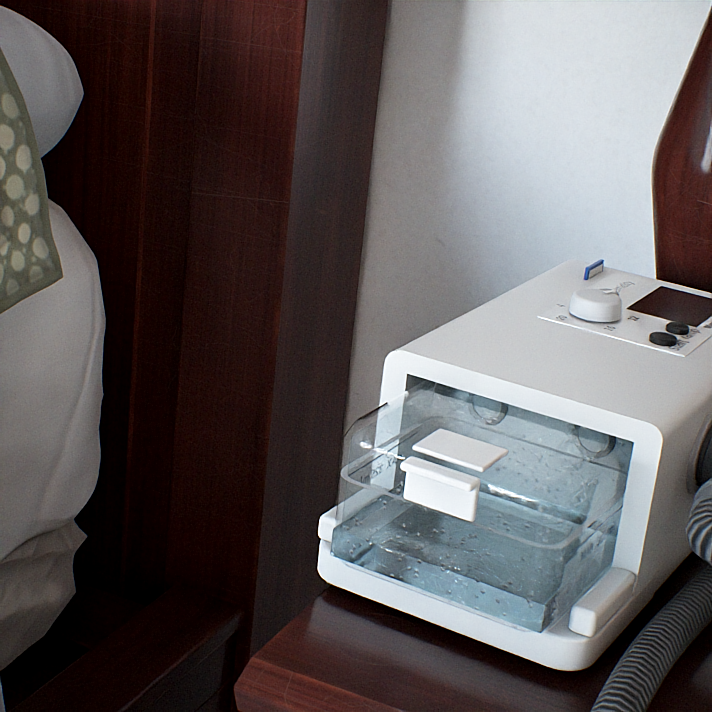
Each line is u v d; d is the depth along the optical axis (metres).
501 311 0.798
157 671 1.147
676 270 0.949
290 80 1.101
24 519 1.087
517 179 1.230
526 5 1.187
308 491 1.295
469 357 0.729
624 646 0.698
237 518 1.229
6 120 0.954
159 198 1.189
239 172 1.140
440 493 0.651
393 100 1.257
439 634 0.692
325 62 1.129
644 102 1.168
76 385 1.108
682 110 0.924
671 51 1.149
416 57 1.238
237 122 1.129
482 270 1.265
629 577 0.689
